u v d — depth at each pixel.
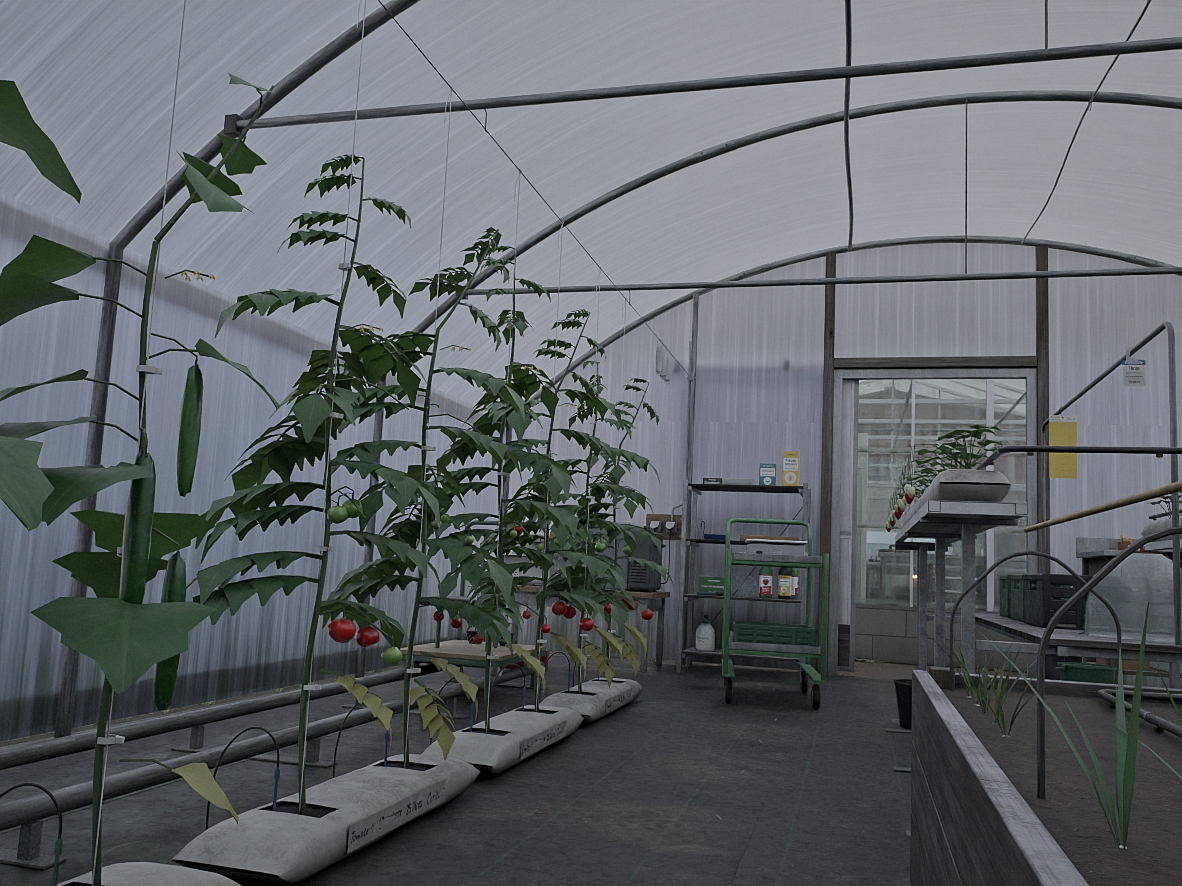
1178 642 2.373
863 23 4.048
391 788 2.287
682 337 7.013
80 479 1.425
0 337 2.972
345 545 4.996
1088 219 5.915
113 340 3.368
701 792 2.858
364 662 5.119
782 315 6.839
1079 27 4.021
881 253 6.710
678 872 2.089
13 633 3.035
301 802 2.062
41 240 1.494
